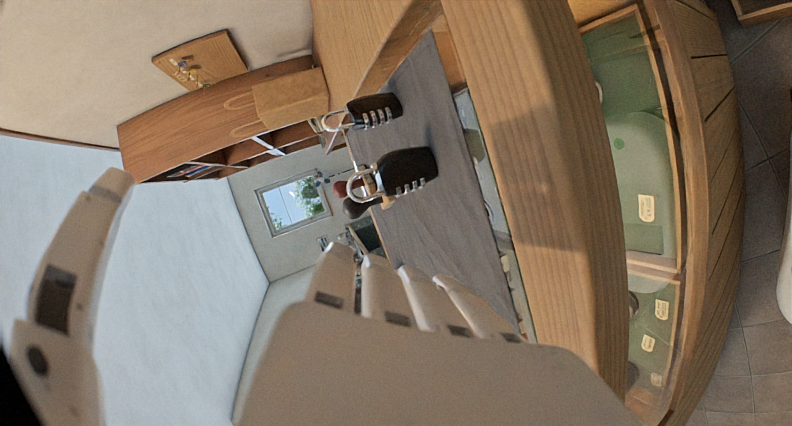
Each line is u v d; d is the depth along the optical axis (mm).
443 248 287
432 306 91
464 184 200
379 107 245
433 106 201
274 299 3428
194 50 560
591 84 125
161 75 581
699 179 283
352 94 433
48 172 406
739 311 638
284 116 849
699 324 309
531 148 130
